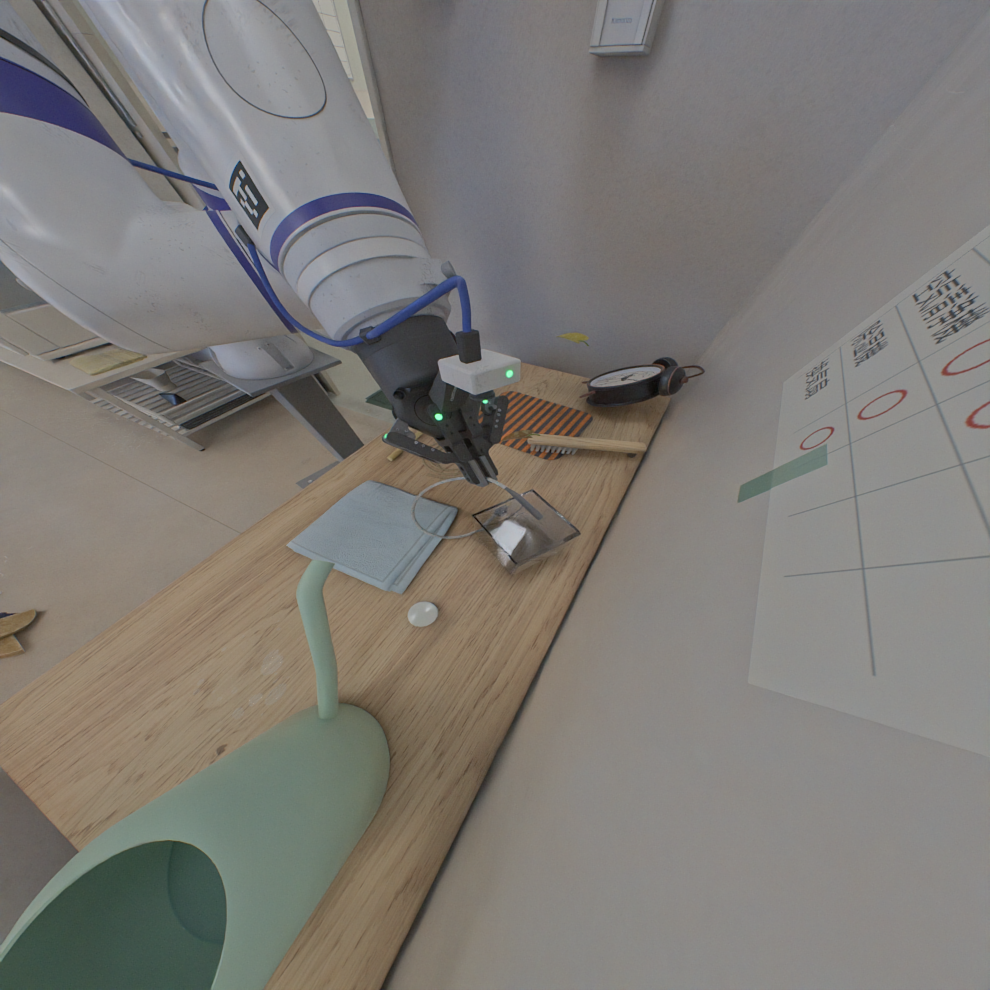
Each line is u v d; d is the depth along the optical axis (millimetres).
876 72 266
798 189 339
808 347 161
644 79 318
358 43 375
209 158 136
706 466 192
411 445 221
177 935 136
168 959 128
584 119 358
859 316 133
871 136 294
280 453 1326
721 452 184
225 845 111
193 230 197
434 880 193
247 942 99
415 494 369
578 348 632
